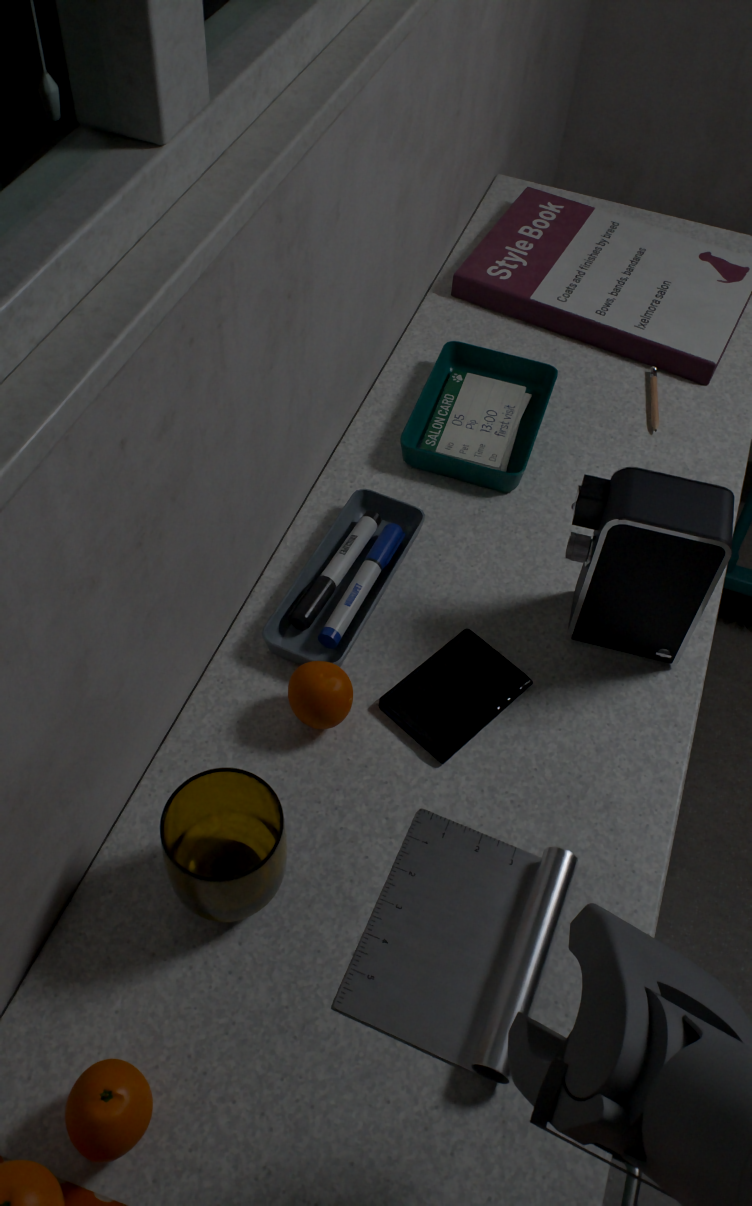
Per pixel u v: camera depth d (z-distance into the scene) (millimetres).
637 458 979
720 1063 382
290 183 663
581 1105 416
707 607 866
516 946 650
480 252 1138
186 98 575
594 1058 425
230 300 629
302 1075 614
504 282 1104
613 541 735
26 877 603
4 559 473
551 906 664
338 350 881
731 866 1669
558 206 1210
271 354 726
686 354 1043
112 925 664
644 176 1776
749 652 1951
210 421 657
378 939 667
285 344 748
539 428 998
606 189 1817
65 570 533
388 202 887
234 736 759
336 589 851
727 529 718
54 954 650
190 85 575
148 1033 624
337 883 692
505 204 1256
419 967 658
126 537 591
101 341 510
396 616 840
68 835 644
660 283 1121
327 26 732
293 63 696
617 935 468
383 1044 628
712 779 1770
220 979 647
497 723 780
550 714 788
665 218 1258
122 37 529
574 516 767
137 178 552
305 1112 601
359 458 956
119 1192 570
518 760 761
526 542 901
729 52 1588
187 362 597
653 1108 390
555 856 687
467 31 963
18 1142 583
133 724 691
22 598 499
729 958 1572
